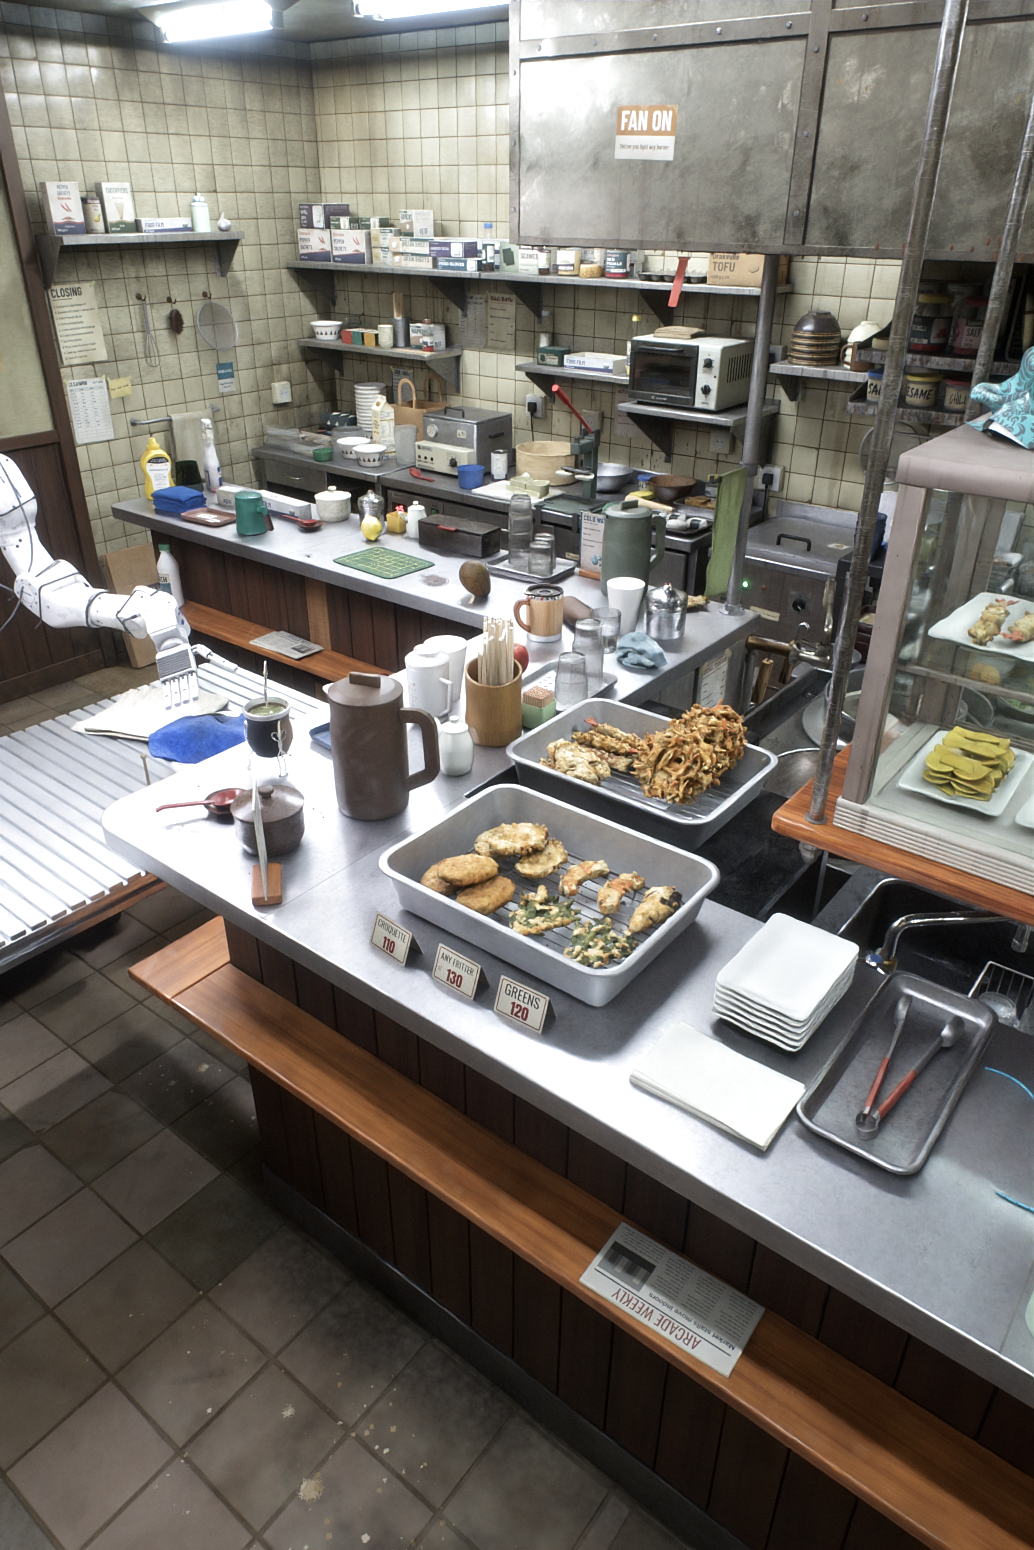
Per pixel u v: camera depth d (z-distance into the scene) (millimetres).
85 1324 1904
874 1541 1312
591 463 3865
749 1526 1476
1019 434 1096
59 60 3655
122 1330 1894
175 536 3124
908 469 1070
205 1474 1682
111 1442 1724
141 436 4345
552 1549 1590
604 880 1495
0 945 1689
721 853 1632
